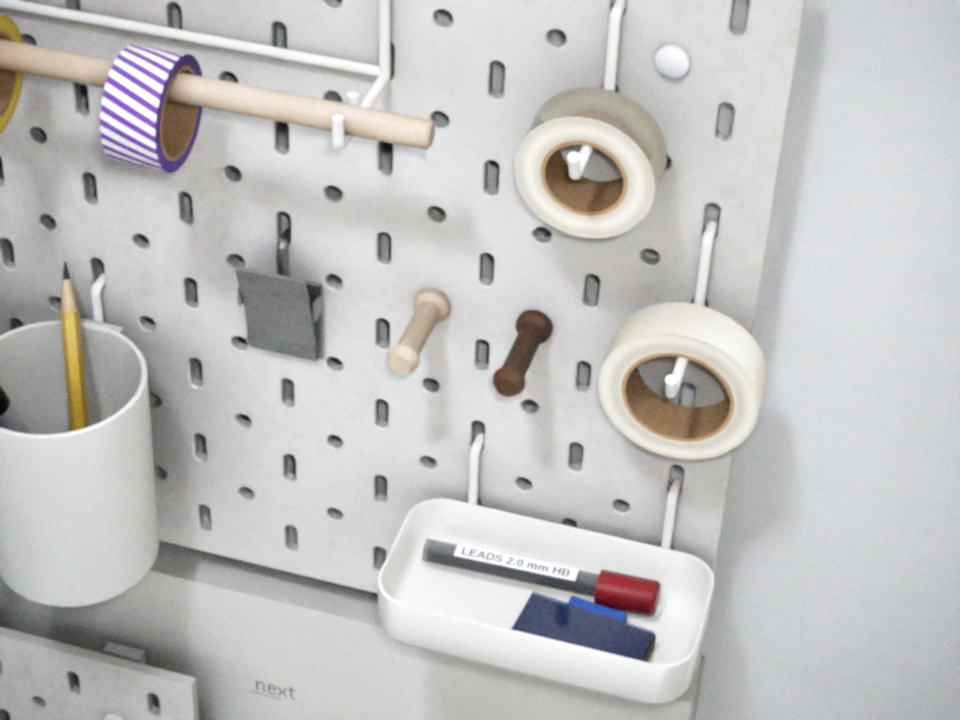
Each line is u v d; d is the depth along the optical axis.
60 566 0.777
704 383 0.724
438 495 0.797
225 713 0.912
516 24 0.658
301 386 0.784
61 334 0.789
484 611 0.776
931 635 0.797
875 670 0.818
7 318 0.809
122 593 0.883
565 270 0.713
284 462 0.814
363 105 0.666
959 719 0.820
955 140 0.664
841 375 0.734
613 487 0.767
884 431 0.744
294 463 0.845
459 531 0.798
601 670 0.733
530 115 0.678
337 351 0.767
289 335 0.762
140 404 0.756
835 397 0.741
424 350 0.754
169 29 0.697
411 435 0.782
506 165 0.693
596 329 0.724
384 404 0.810
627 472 0.761
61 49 0.720
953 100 0.655
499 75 0.701
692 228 0.686
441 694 0.861
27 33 0.720
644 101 0.662
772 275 0.717
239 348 0.783
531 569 0.776
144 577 0.872
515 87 0.673
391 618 0.751
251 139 0.719
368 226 0.727
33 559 0.776
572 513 0.782
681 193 0.679
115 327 0.785
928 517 0.762
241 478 0.825
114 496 0.765
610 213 0.655
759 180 0.667
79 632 0.909
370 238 0.730
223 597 0.865
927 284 0.700
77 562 0.777
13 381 0.793
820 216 0.696
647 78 0.656
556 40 0.686
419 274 0.733
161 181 0.743
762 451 0.767
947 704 0.817
